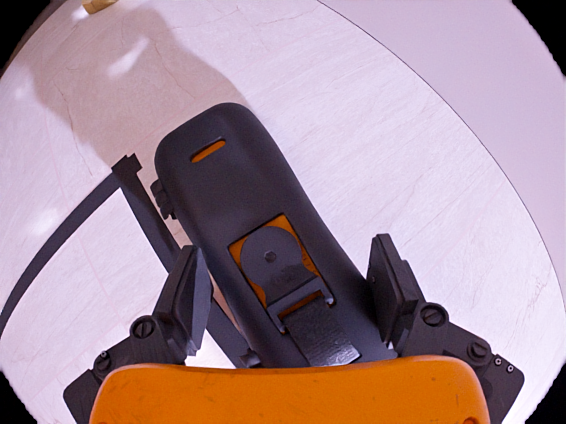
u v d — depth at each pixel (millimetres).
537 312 132
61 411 131
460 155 158
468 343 70
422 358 53
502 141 139
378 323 106
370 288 119
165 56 186
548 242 136
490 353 64
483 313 137
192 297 104
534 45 64
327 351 101
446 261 146
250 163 125
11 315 149
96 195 164
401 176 157
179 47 187
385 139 162
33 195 169
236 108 134
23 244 161
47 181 170
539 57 67
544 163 112
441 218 151
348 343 102
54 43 218
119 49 194
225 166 125
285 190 125
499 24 79
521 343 129
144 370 55
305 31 184
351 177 158
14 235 163
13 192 172
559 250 125
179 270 103
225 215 122
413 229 151
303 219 122
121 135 172
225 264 119
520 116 112
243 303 115
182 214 126
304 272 114
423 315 80
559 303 130
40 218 164
